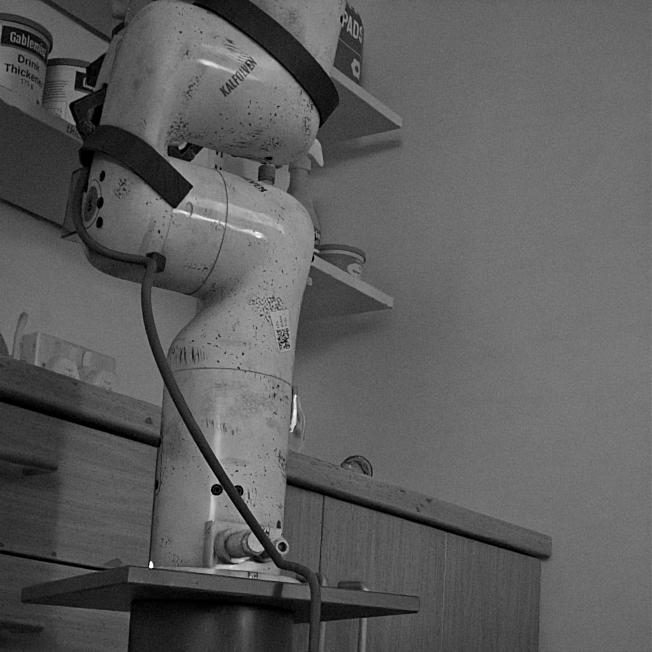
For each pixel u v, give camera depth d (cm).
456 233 219.9
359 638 152.8
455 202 220.9
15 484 115.0
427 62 228.2
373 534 162.3
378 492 160.6
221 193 99.8
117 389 187.7
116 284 196.3
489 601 186.7
